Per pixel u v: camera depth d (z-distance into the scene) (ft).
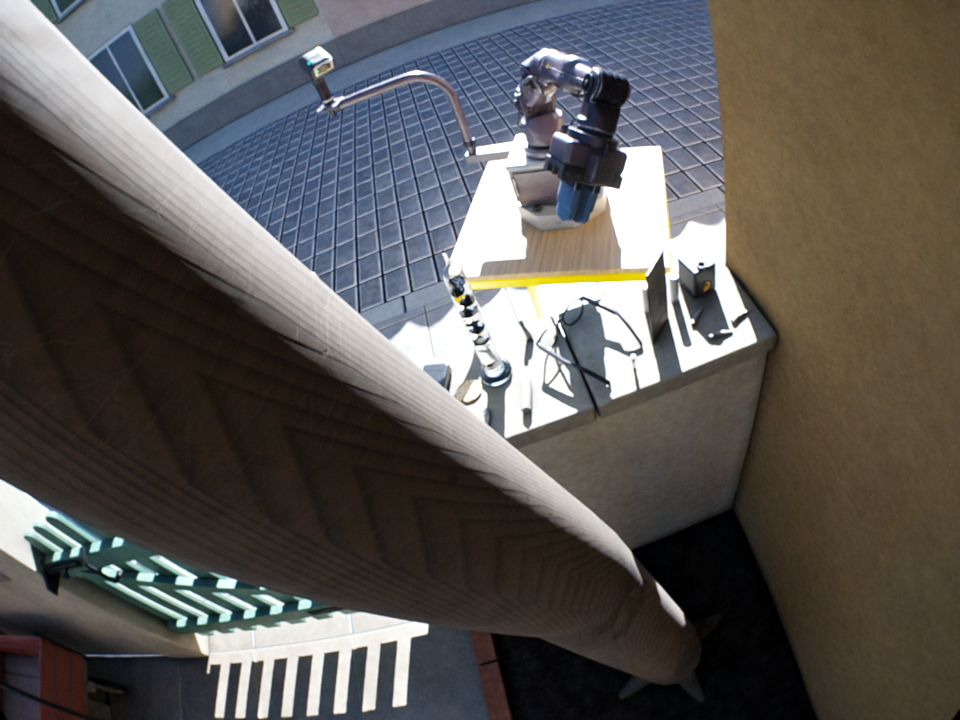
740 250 3.135
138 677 5.580
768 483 3.839
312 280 0.584
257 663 5.497
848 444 2.404
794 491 3.327
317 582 0.619
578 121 2.118
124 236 0.341
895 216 1.515
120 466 0.372
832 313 2.260
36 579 3.637
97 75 0.343
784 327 2.869
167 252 0.379
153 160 0.384
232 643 5.749
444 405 0.785
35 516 3.856
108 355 0.337
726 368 3.065
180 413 0.399
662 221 4.055
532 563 0.962
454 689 4.834
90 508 0.383
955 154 1.046
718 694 3.839
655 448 3.705
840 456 2.526
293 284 0.539
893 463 1.957
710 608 4.432
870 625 2.302
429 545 0.708
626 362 3.175
